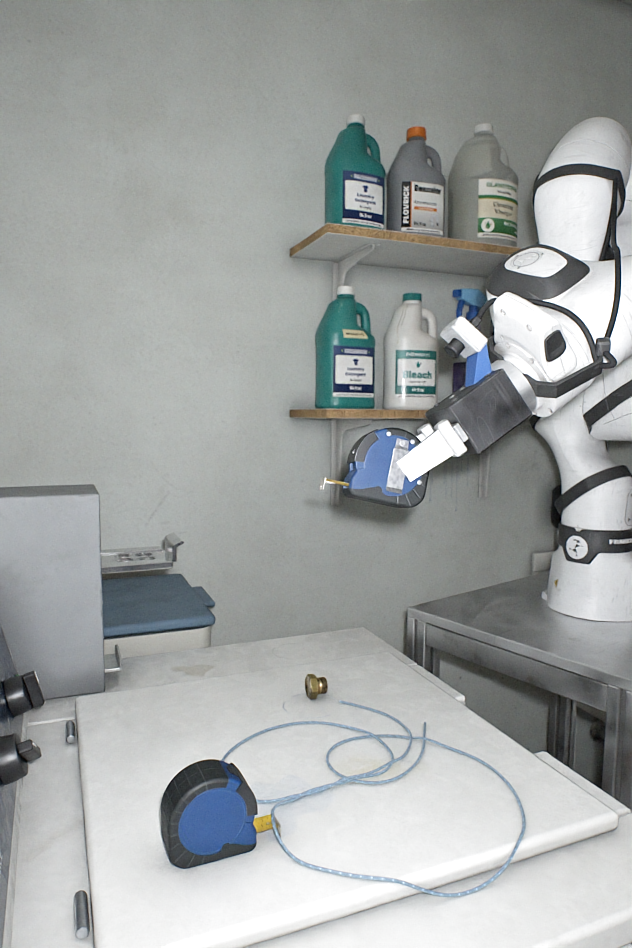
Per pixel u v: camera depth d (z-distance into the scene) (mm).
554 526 1778
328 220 1370
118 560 919
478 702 1765
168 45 1325
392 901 490
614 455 1880
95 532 849
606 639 919
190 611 1116
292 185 1450
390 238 1309
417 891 497
